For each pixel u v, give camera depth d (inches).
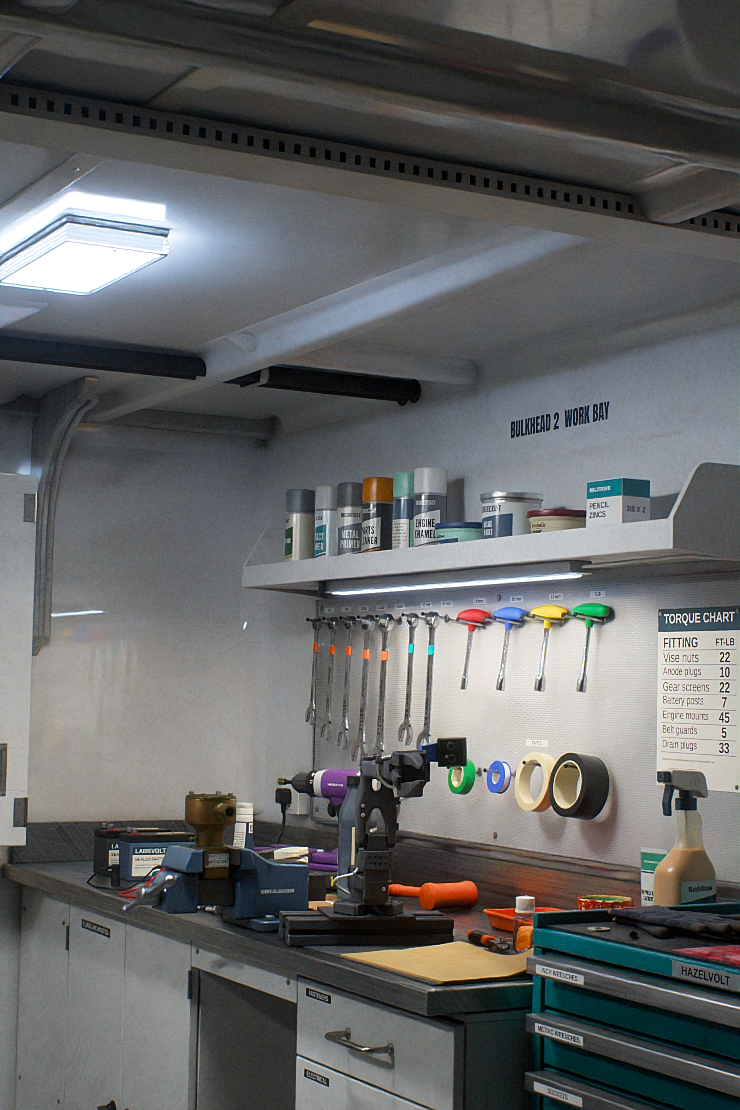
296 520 157.86
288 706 168.22
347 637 154.34
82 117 79.09
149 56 69.59
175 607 170.46
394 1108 103.05
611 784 124.43
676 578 119.50
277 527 172.27
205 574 172.11
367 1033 106.21
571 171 89.90
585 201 91.87
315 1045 111.75
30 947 158.78
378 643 152.54
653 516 122.18
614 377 126.86
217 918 125.79
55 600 164.89
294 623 168.06
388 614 148.73
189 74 76.24
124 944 139.82
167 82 77.77
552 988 98.25
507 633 134.00
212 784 171.26
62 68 76.22
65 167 90.27
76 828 163.89
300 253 108.17
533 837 132.24
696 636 116.35
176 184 93.71
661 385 122.18
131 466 169.14
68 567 165.65
